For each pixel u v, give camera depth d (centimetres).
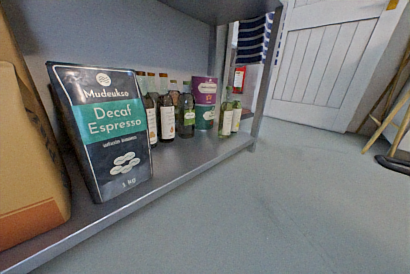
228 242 35.0
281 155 79.9
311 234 38.4
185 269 29.5
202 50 83.2
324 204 48.6
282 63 146.8
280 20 56.6
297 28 130.7
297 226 40.3
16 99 20.4
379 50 100.9
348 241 37.3
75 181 37.5
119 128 29.8
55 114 47.5
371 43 102.7
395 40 106.2
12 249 22.8
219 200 47.0
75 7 43.5
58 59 44.3
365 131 127.4
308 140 105.2
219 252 32.8
